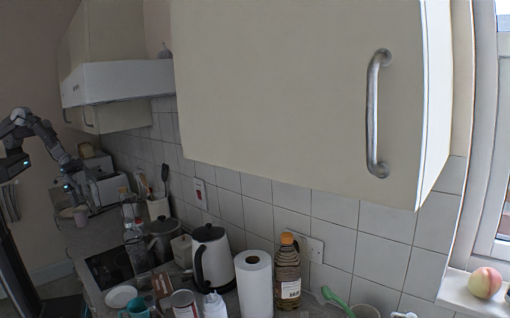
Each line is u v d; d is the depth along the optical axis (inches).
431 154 11.88
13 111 39.72
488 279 18.62
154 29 48.60
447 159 19.35
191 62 20.20
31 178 78.11
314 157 14.23
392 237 24.27
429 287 22.06
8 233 51.71
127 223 33.05
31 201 78.57
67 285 82.15
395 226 23.86
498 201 20.69
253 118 16.80
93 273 38.53
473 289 19.51
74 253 44.43
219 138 19.71
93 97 26.49
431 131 11.20
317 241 30.90
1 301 68.08
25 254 77.25
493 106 19.37
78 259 42.58
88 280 36.99
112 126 50.21
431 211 21.07
